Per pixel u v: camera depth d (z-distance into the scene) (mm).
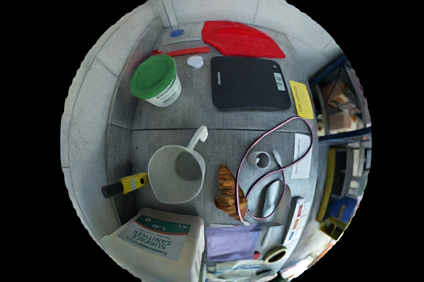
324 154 1184
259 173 291
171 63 206
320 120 1052
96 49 68
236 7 233
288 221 277
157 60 211
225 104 284
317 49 319
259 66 292
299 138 294
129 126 282
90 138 147
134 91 202
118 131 234
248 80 288
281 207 269
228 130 298
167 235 180
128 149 280
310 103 301
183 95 304
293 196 286
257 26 328
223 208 233
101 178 175
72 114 76
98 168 170
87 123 133
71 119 75
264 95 285
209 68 309
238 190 254
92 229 67
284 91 287
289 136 297
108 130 198
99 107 167
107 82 173
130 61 220
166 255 118
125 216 214
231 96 285
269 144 296
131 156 294
